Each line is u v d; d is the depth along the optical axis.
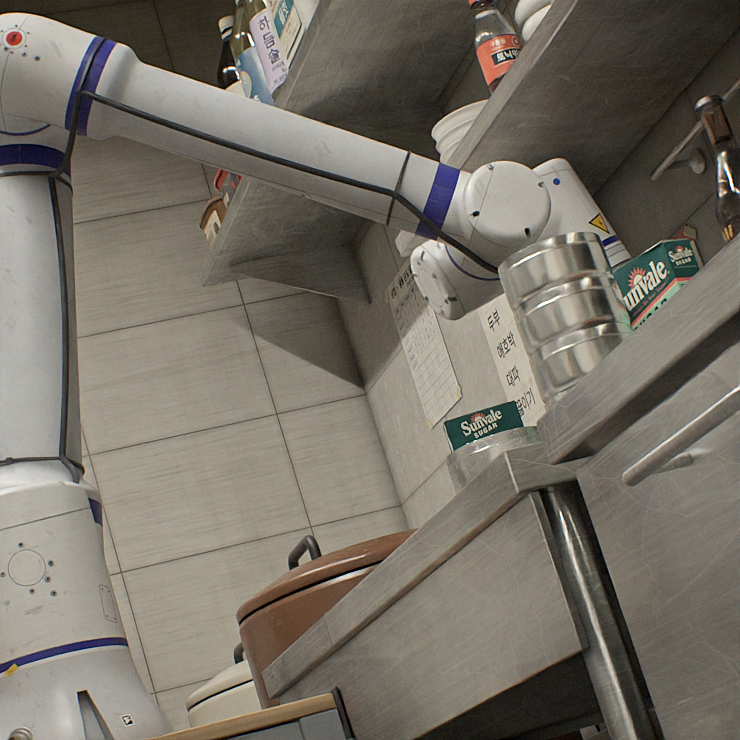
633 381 1.320
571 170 2.249
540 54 2.192
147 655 3.637
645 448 1.337
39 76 2.035
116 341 3.835
